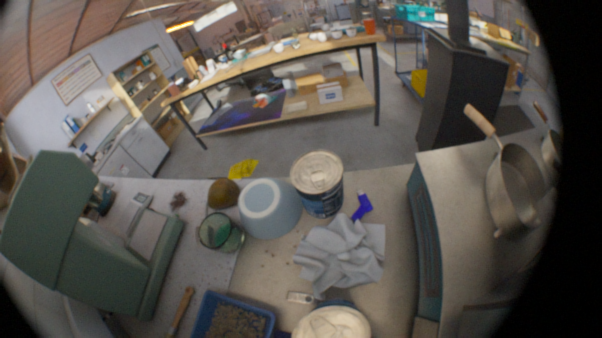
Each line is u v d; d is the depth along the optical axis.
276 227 0.303
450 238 0.105
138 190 0.659
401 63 2.181
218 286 0.270
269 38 5.279
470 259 0.067
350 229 0.237
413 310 0.110
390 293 0.155
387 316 0.128
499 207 0.060
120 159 1.859
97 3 1.514
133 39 2.442
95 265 0.163
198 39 9.786
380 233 0.221
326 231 0.248
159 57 3.136
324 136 1.724
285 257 0.281
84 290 0.111
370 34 0.973
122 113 2.380
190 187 0.531
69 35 1.520
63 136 1.319
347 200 0.315
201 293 0.264
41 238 0.075
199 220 0.418
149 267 0.291
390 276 0.177
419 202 0.196
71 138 1.404
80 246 0.150
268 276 0.262
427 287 0.107
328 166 0.265
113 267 0.198
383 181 0.306
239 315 0.208
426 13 0.868
